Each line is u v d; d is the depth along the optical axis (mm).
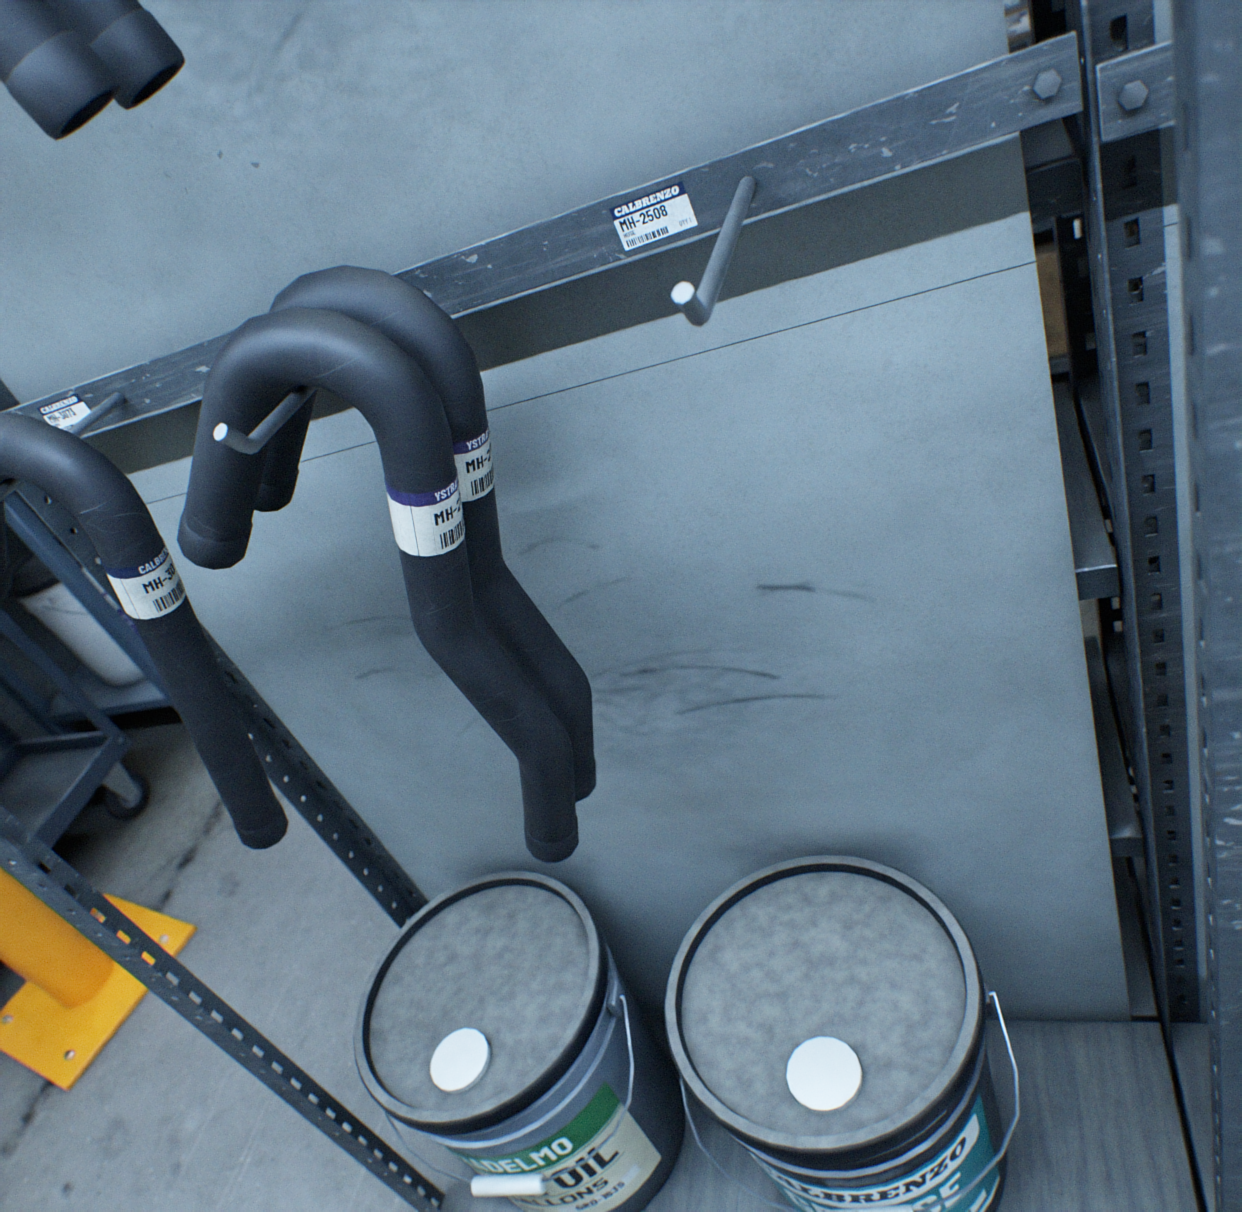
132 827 2493
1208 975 641
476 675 722
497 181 667
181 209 732
